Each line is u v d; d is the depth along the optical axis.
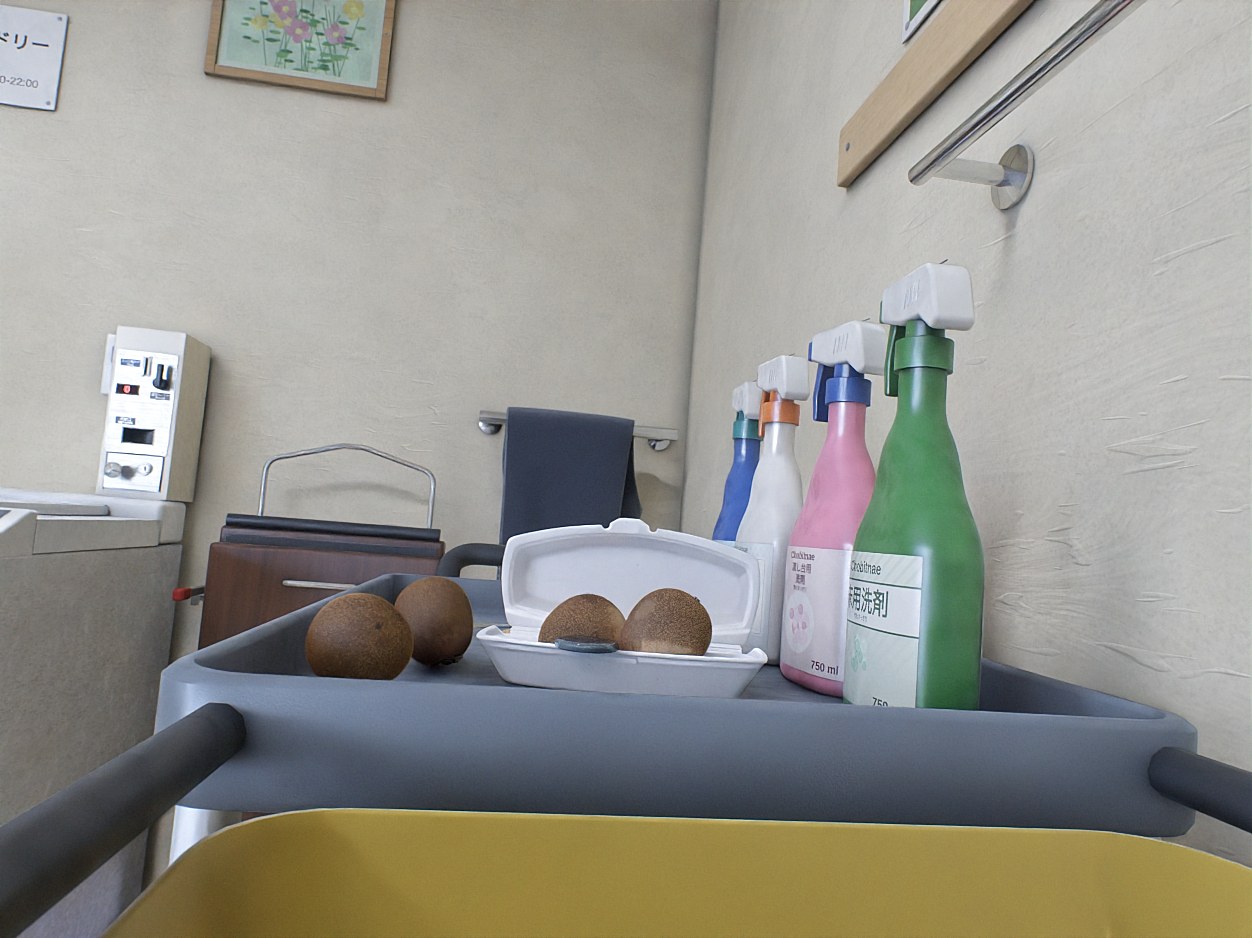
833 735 0.329
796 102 1.192
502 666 0.501
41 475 1.572
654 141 1.796
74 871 0.180
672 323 1.776
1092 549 0.506
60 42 1.620
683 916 0.293
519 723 0.311
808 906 0.300
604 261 1.762
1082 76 0.556
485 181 1.735
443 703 0.307
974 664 0.417
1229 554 0.410
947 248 0.717
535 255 1.741
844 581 0.546
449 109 1.734
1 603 1.004
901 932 0.305
